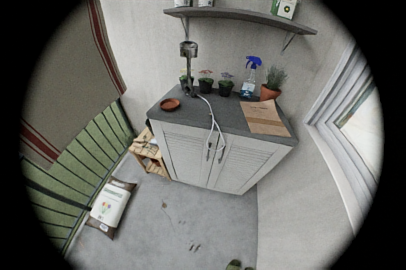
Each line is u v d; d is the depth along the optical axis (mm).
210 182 952
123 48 669
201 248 754
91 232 699
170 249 732
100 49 302
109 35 597
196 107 573
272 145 490
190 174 928
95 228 734
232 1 392
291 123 773
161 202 1011
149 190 1083
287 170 721
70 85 240
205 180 943
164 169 981
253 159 600
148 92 932
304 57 481
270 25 419
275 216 694
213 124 478
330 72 407
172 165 877
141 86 899
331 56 384
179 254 710
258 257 671
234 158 632
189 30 544
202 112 542
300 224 451
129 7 458
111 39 620
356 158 317
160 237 791
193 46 439
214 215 956
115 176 1143
